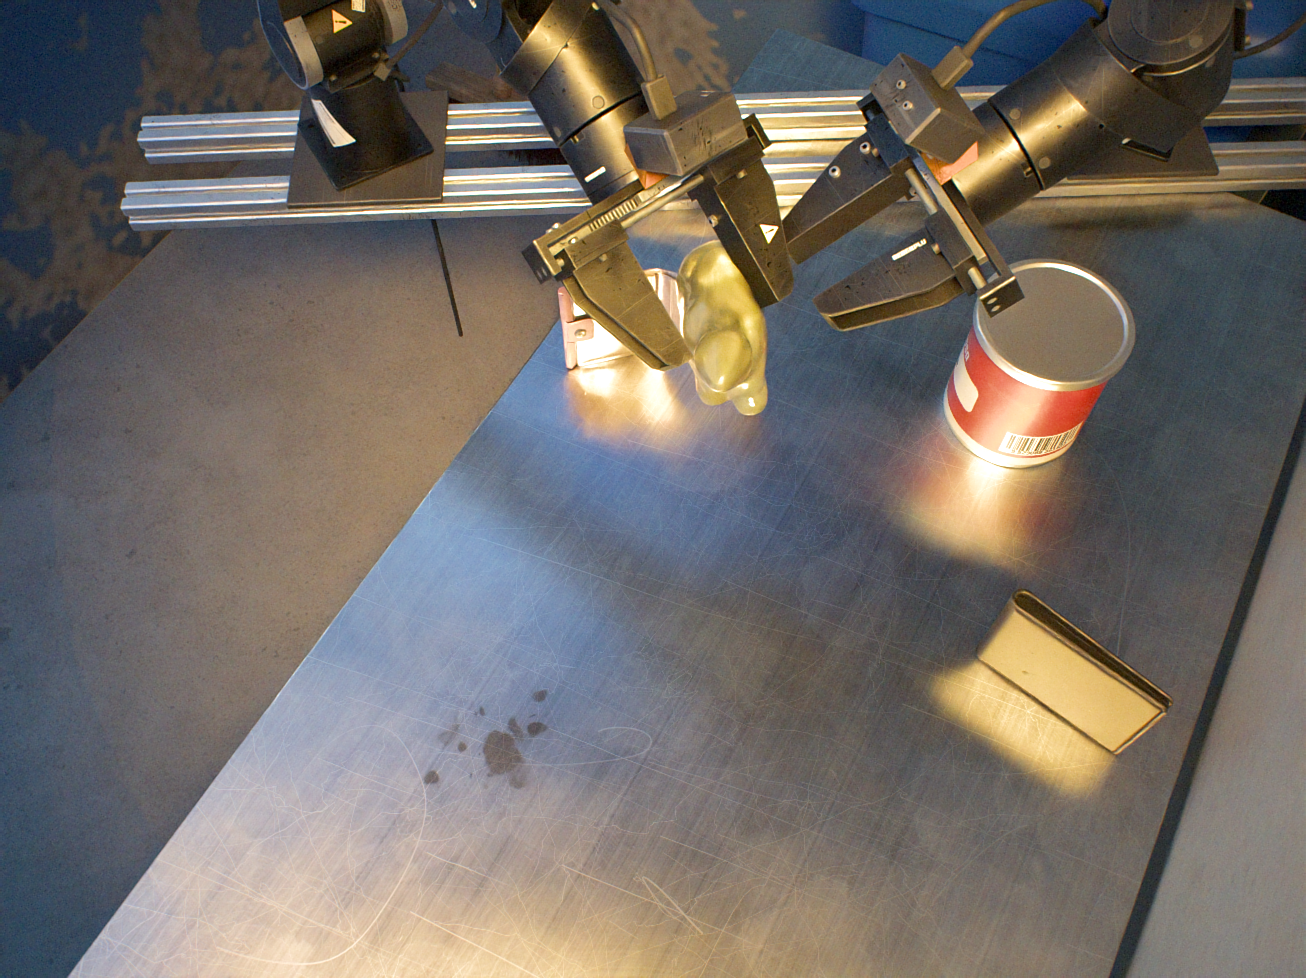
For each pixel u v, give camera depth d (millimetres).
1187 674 777
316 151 965
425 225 2112
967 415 841
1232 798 664
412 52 2342
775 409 884
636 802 737
